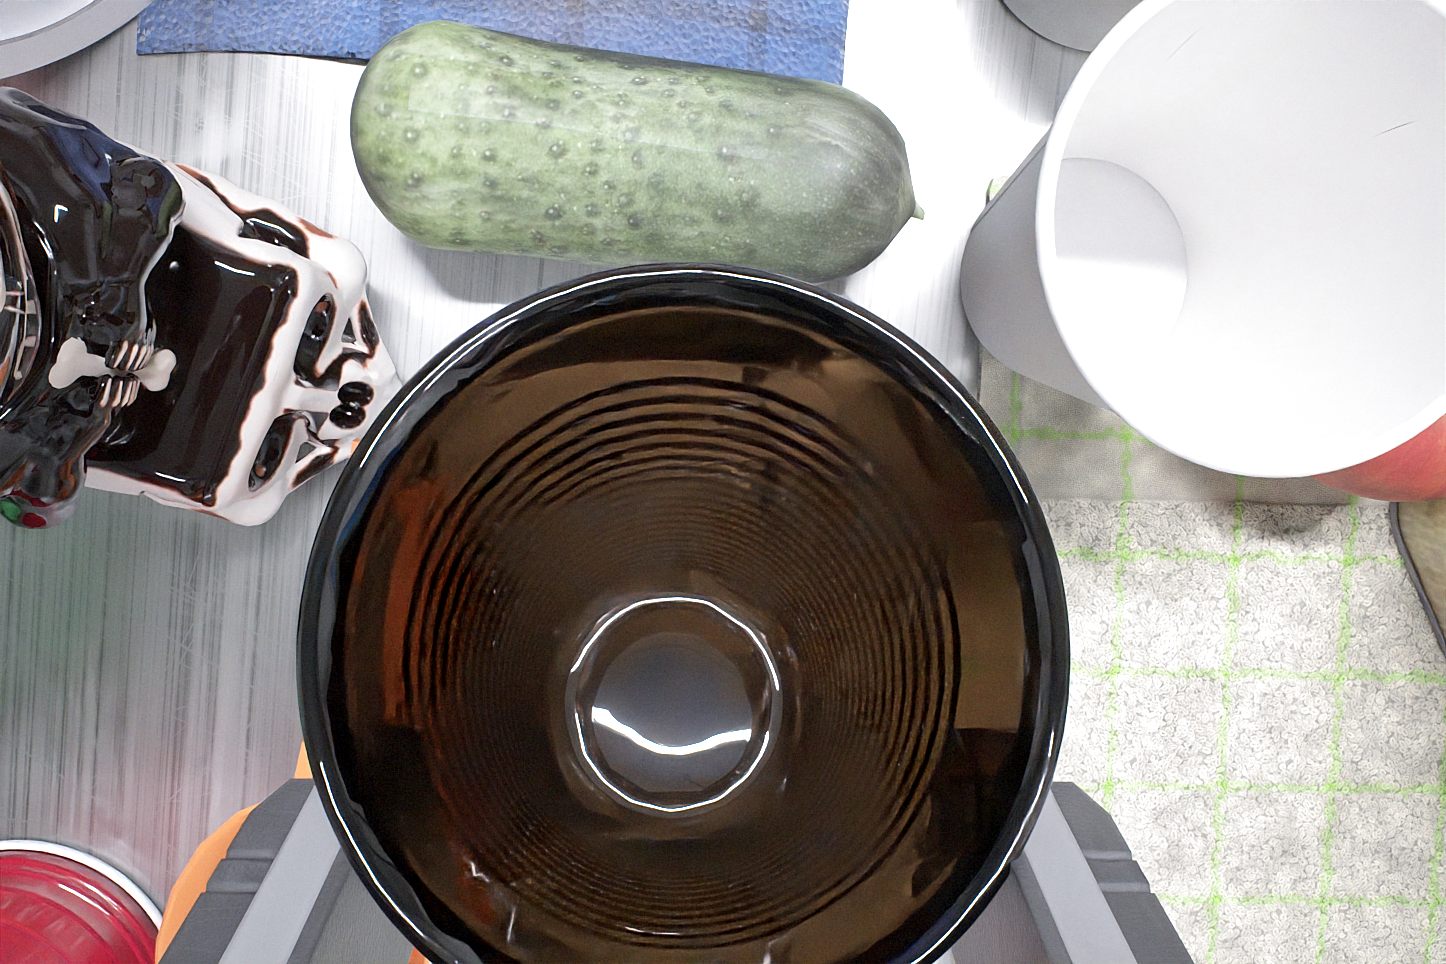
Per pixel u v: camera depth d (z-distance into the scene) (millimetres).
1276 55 209
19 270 162
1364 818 311
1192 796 309
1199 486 301
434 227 255
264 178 291
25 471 195
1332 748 309
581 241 257
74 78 287
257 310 233
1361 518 304
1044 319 201
